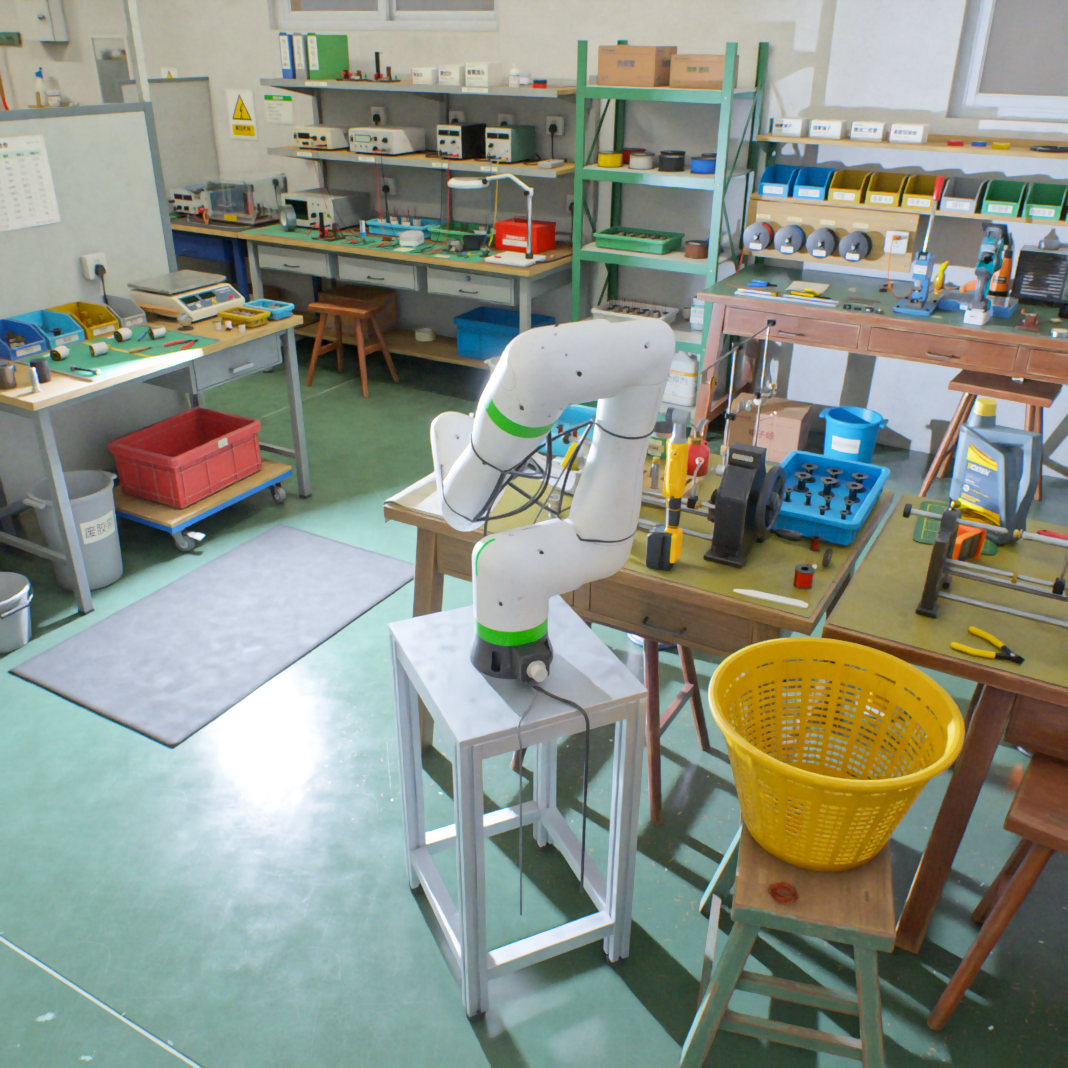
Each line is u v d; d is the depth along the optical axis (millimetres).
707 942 2018
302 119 5659
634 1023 1951
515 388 1475
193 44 5834
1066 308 3805
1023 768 2643
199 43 5809
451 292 4783
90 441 3908
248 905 2206
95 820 2438
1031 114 3964
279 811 2474
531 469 1976
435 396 5300
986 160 4054
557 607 2007
